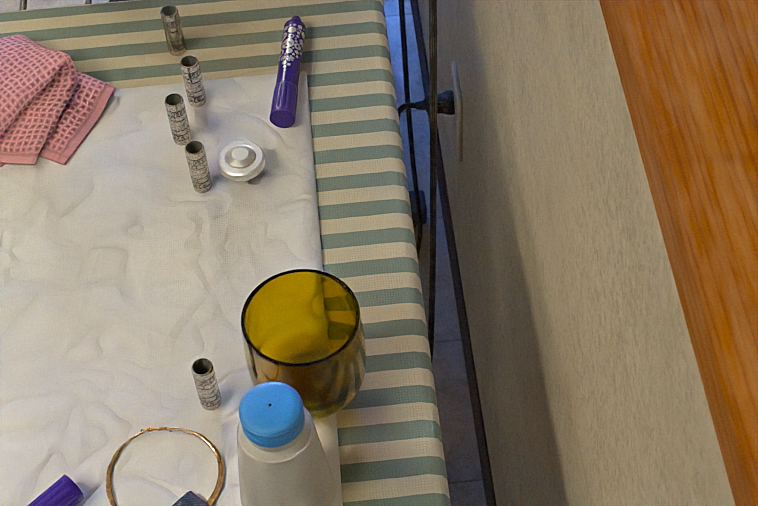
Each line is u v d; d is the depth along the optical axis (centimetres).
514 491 153.7
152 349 100.5
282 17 121.1
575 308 97.6
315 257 104.9
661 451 73.4
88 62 118.7
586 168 87.6
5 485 94.4
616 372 84.2
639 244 73.7
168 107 108.7
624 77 67.3
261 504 89.2
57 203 109.0
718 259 57.9
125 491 93.7
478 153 156.3
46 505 91.2
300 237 106.1
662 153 61.7
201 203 108.5
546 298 112.1
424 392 98.0
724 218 59.2
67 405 97.9
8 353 100.8
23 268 105.3
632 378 79.4
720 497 61.8
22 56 114.1
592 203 86.7
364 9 121.3
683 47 65.3
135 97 115.5
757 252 58.1
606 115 79.3
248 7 122.0
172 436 96.1
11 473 94.9
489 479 181.7
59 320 102.3
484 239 159.3
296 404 84.6
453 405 199.2
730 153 61.4
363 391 98.1
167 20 115.4
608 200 81.3
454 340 205.9
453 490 191.2
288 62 114.7
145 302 103.0
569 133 92.7
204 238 106.4
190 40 119.8
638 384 77.8
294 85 113.5
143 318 102.1
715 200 59.8
